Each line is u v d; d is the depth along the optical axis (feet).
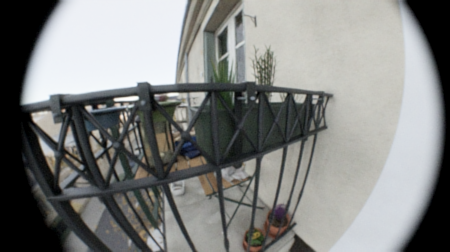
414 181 0.529
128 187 0.471
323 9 1.142
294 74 1.905
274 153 2.650
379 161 0.905
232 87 0.617
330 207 1.472
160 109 0.517
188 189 3.808
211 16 4.880
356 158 1.168
